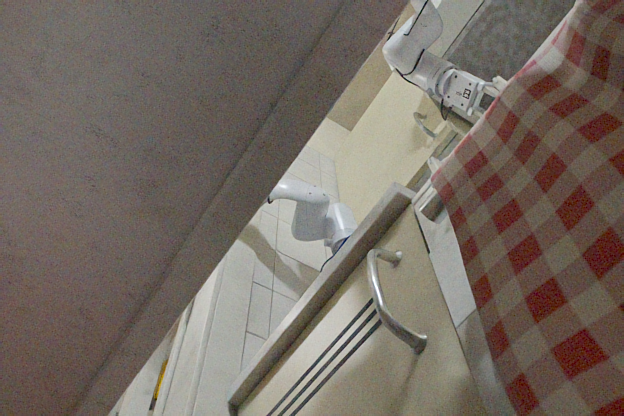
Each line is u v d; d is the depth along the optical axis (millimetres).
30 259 544
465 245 308
